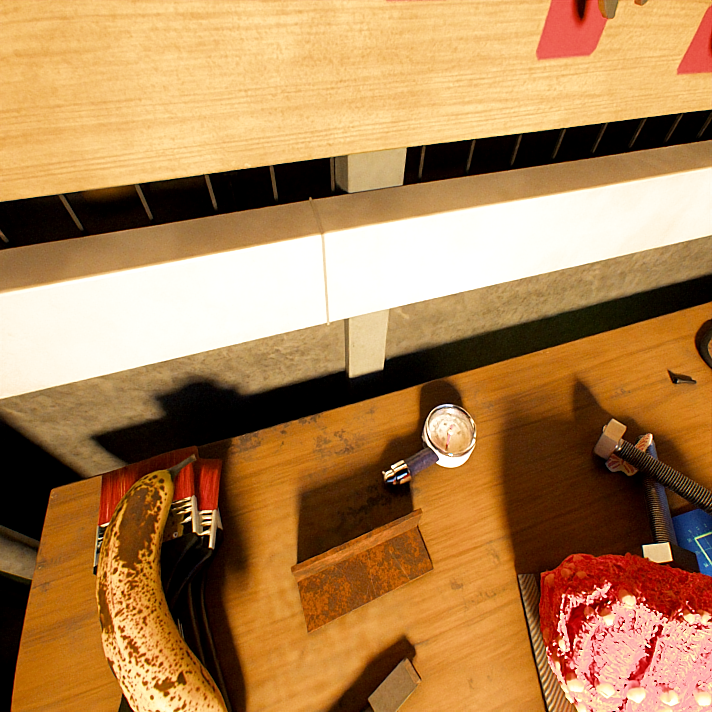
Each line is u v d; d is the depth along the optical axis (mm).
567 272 502
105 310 247
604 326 656
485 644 297
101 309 245
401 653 291
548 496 367
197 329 284
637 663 221
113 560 240
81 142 200
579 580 251
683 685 207
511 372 454
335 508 354
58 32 169
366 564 323
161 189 534
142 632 224
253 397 478
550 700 271
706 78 300
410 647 294
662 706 210
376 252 286
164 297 254
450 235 298
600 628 230
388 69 223
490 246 321
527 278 483
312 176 1279
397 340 490
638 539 346
